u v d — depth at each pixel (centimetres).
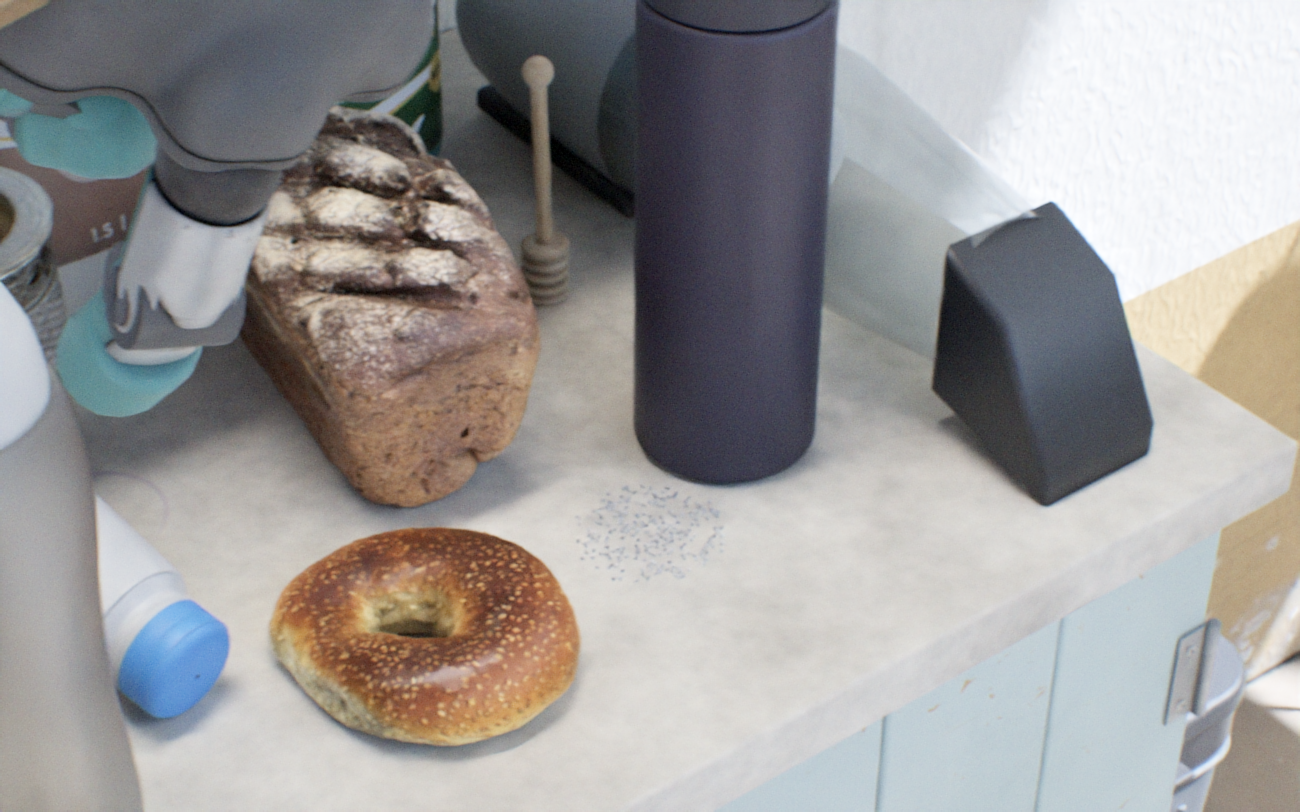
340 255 88.8
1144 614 97.7
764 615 87.4
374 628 85.1
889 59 143.7
